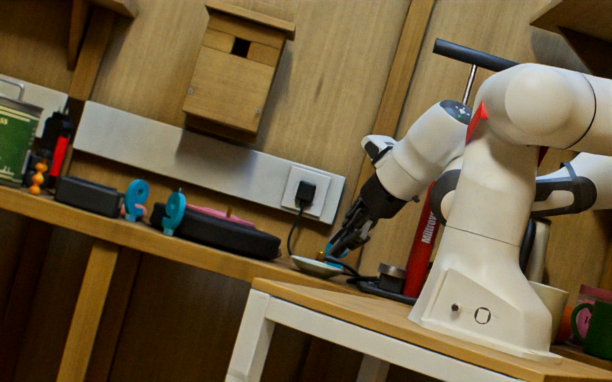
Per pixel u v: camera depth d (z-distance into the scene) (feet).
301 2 8.533
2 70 8.183
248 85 7.862
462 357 5.106
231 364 5.557
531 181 5.878
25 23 8.217
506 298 5.572
